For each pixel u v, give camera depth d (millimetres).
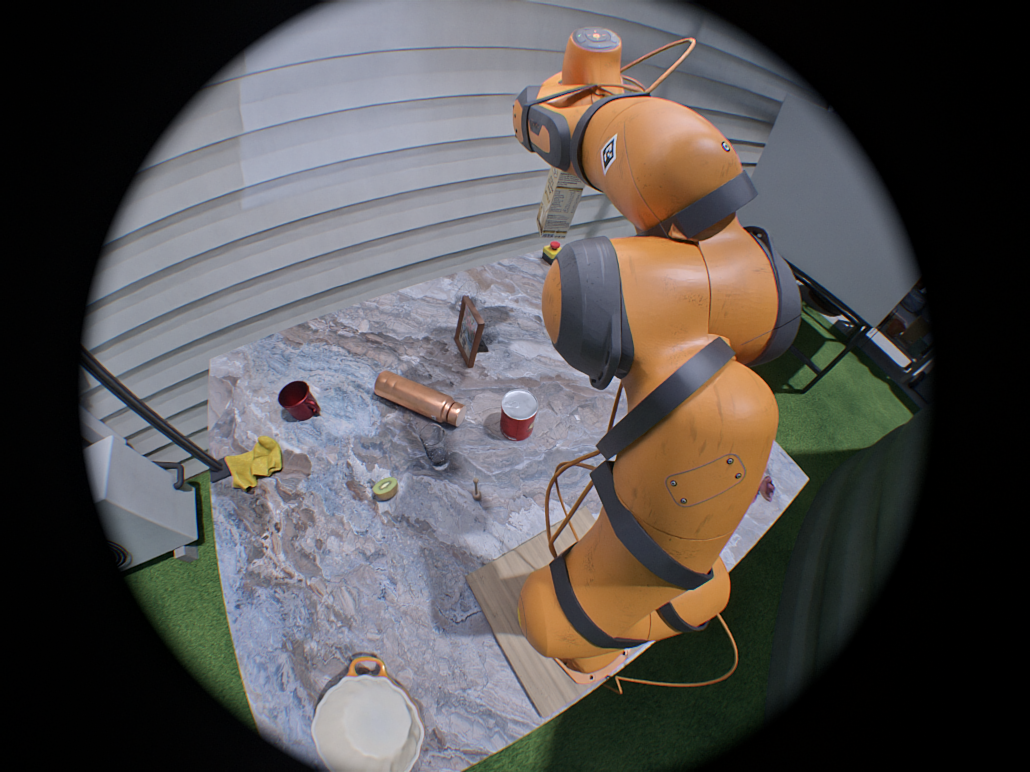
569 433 880
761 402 176
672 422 192
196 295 926
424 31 727
